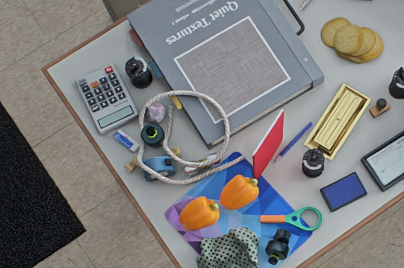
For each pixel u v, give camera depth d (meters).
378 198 1.929
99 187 2.706
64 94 1.980
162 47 1.959
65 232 2.662
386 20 2.039
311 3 2.047
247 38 1.967
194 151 1.950
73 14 2.852
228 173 1.935
